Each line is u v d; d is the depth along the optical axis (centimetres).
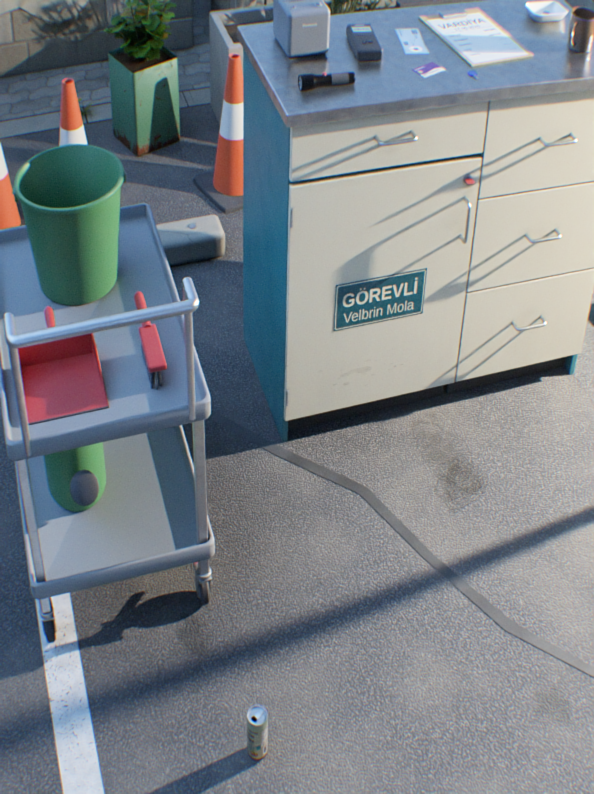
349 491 317.0
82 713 260.4
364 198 289.4
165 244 387.9
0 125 470.3
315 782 249.2
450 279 314.8
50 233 259.3
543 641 279.2
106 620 281.1
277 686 268.3
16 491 313.0
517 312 330.9
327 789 247.9
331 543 302.6
